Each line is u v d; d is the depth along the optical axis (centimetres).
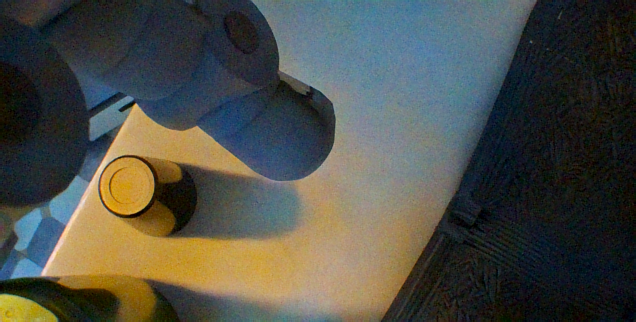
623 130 32.1
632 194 31.6
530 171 32.1
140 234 34.0
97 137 118.8
